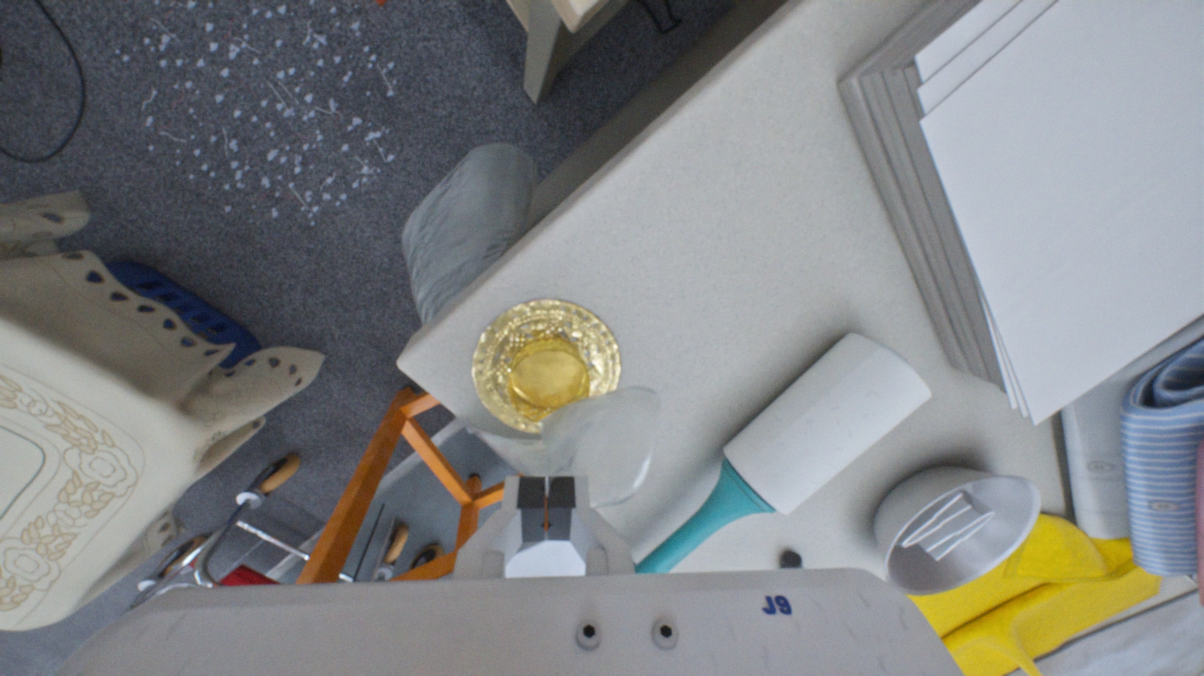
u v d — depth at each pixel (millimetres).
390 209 963
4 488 733
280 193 917
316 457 1215
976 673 489
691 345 243
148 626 94
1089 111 168
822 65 189
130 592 1327
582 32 729
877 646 102
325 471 1240
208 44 794
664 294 227
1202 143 182
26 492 741
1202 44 163
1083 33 155
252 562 1347
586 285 218
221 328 1017
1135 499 295
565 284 216
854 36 186
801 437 230
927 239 216
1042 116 166
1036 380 231
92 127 821
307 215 943
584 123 946
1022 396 236
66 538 778
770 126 197
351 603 102
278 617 98
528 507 142
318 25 806
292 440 1180
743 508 252
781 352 255
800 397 238
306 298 1020
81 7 748
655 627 99
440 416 1218
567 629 100
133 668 87
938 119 161
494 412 242
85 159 841
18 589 803
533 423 249
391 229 981
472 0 824
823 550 348
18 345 612
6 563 784
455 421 1230
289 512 1285
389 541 1310
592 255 211
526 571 505
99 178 858
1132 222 195
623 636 100
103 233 900
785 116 197
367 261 1004
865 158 211
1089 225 192
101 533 770
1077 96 165
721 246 220
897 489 320
